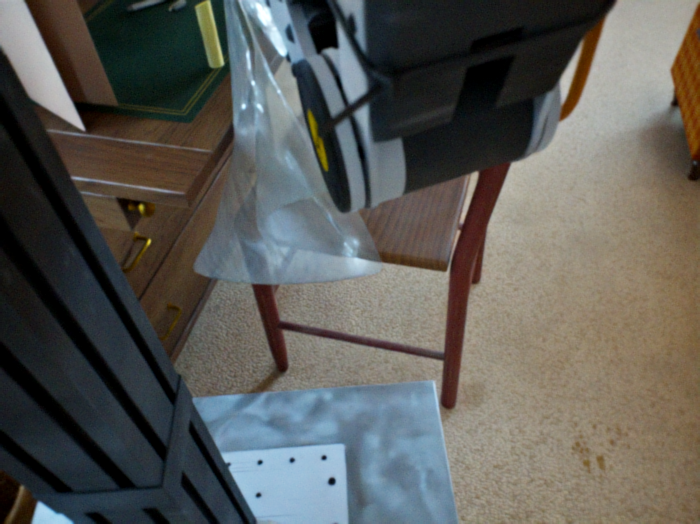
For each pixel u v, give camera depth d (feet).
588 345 4.078
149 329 0.874
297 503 1.878
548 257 4.663
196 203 3.832
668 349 4.030
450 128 0.601
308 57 0.633
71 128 1.789
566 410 3.747
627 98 6.178
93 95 1.852
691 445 3.555
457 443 3.623
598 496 3.369
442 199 3.016
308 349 4.149
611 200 5.095
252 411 2.146
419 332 4.212
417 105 0.496
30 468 0.803
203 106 1.846
